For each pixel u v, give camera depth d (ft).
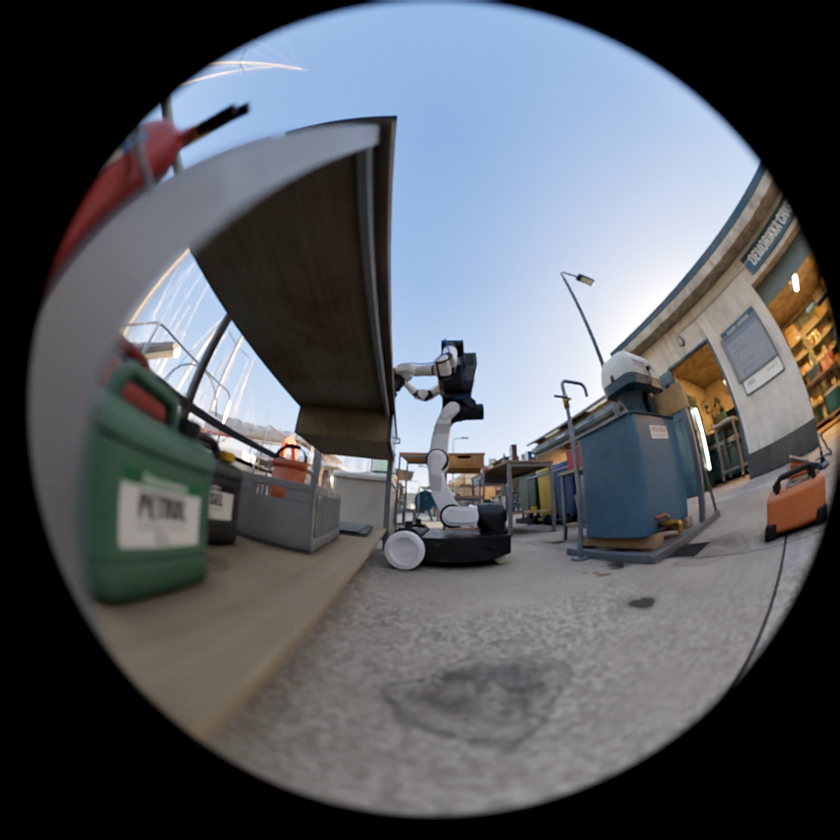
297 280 1.612
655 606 0.818
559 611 1.384
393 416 4.228
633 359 3.813
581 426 19.490
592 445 3.678
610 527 2.824
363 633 1.159
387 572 2.939
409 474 47.857
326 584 1.046
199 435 0.732
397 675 0.715
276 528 1.644
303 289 1.713
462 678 0.699
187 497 0.528
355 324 2.179
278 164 0.230
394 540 3.367
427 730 0.301
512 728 0.264
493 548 3.476
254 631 0.378
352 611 1.505
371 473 6.847
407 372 4.477
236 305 1.730
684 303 6.050
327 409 4.061
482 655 0.929
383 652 0.945
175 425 0.583
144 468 0.322
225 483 1.229
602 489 3.231
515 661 0.807
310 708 0.306
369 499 6.454
